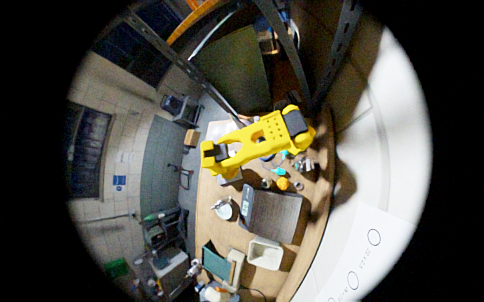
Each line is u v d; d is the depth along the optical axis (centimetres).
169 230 152.2
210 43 15.9
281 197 27.1
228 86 32.6
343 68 12.4
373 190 7.2
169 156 169.7
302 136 9.1
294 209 24.6
